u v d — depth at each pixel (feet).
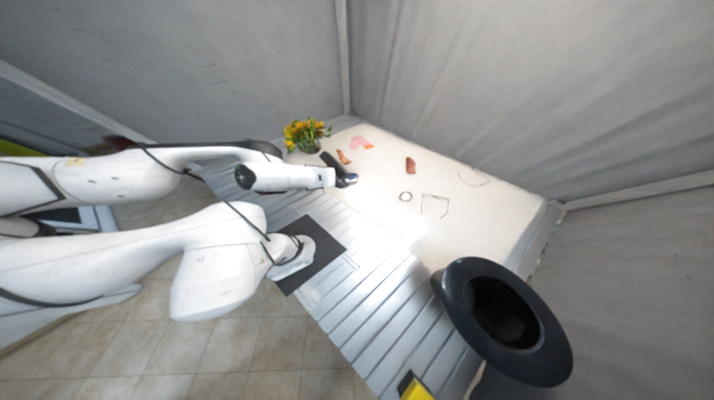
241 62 2.093
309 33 2.295
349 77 3.169
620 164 1.675
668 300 0.993
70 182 0.662
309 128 2.441
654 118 1.357
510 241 2.023
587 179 1.959
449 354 1.399
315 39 2.399
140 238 0.615
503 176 2.617
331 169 1.103
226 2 1.658
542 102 1.708
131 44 1.517
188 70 1.858
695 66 1.107
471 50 1.759
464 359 1.381
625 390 0.843
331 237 1.924
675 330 0.898
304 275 1.670
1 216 0.616
